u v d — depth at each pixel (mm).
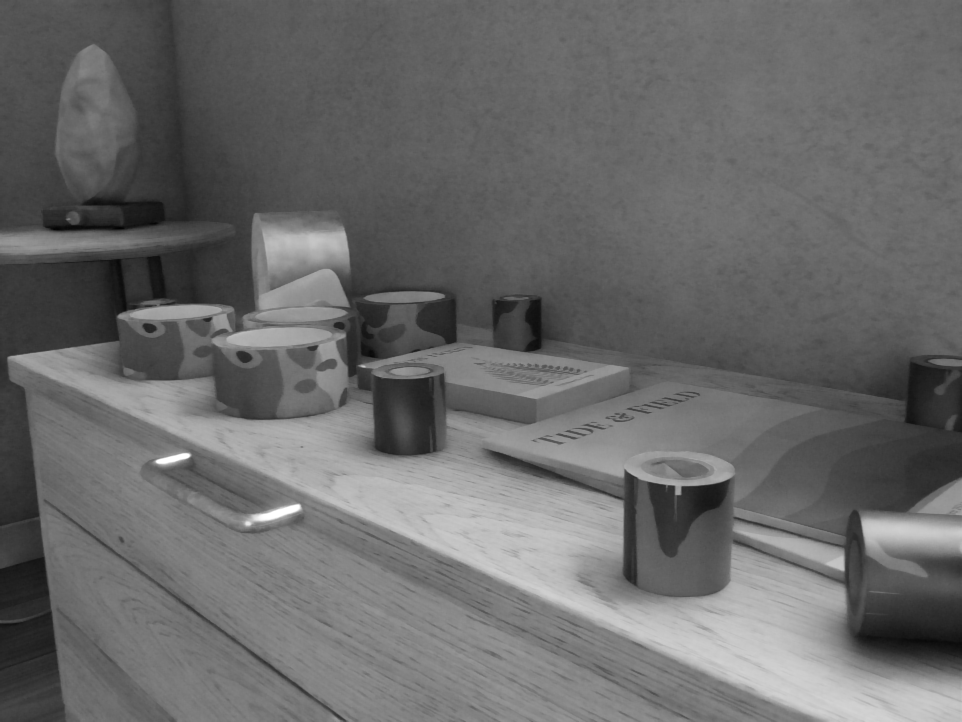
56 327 1552
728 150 858
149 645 793
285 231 905
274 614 614
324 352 697
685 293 917
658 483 392
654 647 361
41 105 1487
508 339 913
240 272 1566
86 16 1514
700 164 882
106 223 1279
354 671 550
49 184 1512
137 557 782
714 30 850
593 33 951
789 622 376
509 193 1074
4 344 1500
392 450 601
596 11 944
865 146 764
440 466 577
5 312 1494
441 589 455
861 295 786
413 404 593
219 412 711
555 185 1020
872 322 782
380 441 606
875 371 787
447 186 1151
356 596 535
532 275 1067
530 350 917
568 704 417
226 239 1263
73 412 813
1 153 1457
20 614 1376
